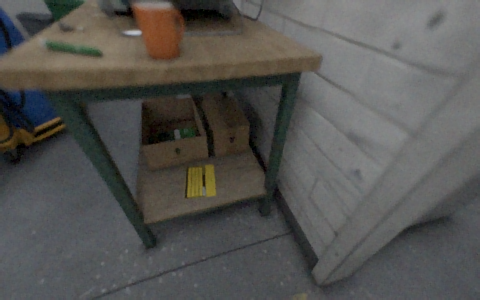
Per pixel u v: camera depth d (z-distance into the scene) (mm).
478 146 375
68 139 1561
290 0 747
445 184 465
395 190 475
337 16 561
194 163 1113
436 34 377
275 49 586
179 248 988
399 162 454
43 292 866
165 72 464
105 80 441
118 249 980
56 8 2409
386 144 486
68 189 1226
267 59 519
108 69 430
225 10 875
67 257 955
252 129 1392
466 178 473
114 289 866
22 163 1369
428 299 896
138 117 1825
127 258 951
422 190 452
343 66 565
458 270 989
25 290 873
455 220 1178
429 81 392
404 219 567
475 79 334
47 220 1084
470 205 1258
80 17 729
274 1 850
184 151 1046
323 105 666
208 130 1196
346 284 908
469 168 436
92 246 989
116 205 1153
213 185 1002
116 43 553
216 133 1036
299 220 968
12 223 1074
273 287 884
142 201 922
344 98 579
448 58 367
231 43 616
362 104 529
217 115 1119
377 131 501
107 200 1176
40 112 1451
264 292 869
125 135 1625
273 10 869
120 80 449
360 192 587
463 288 939
